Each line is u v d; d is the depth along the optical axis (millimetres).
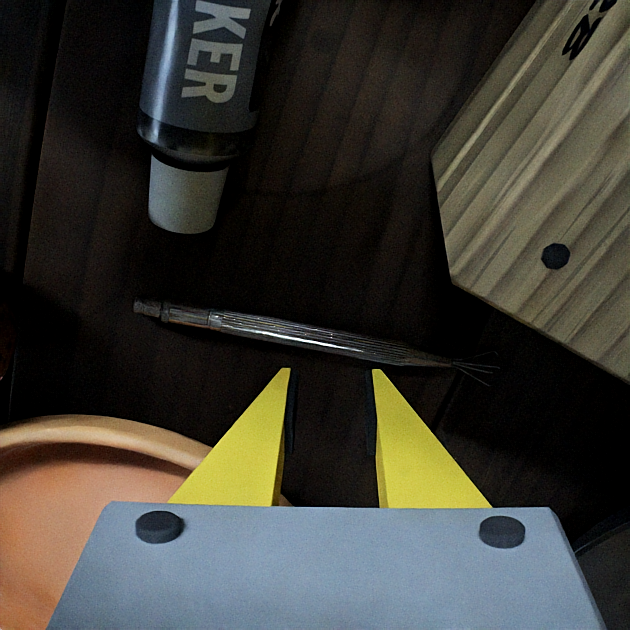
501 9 215
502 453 290
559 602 95
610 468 291
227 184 246
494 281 171
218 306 262
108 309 269
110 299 267
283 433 195
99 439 260
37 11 222
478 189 181
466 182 191
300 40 223
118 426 264
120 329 273
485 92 213
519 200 162
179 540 109
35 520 307
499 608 95
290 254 256
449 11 217
